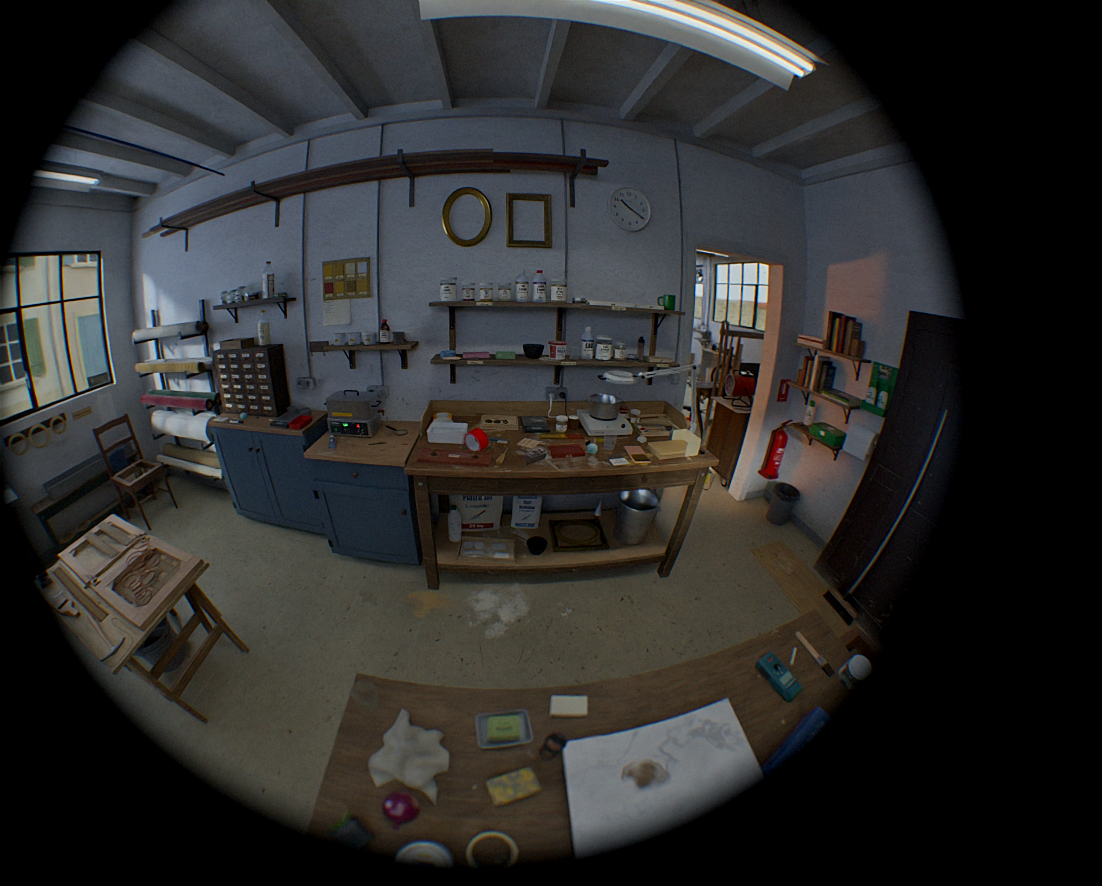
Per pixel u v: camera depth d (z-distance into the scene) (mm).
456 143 1689
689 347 1944
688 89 1145
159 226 1557
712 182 1641
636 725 427
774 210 1633
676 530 1578
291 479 1902
